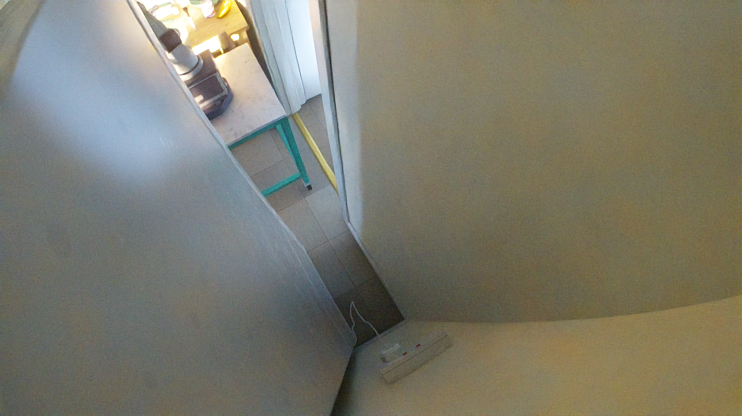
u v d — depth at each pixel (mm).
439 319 942
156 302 129
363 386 636
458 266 571
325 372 416
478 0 210
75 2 113
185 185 267
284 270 614
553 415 168
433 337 577
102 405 58
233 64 1258
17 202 56
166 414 86
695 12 72
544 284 334
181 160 287
